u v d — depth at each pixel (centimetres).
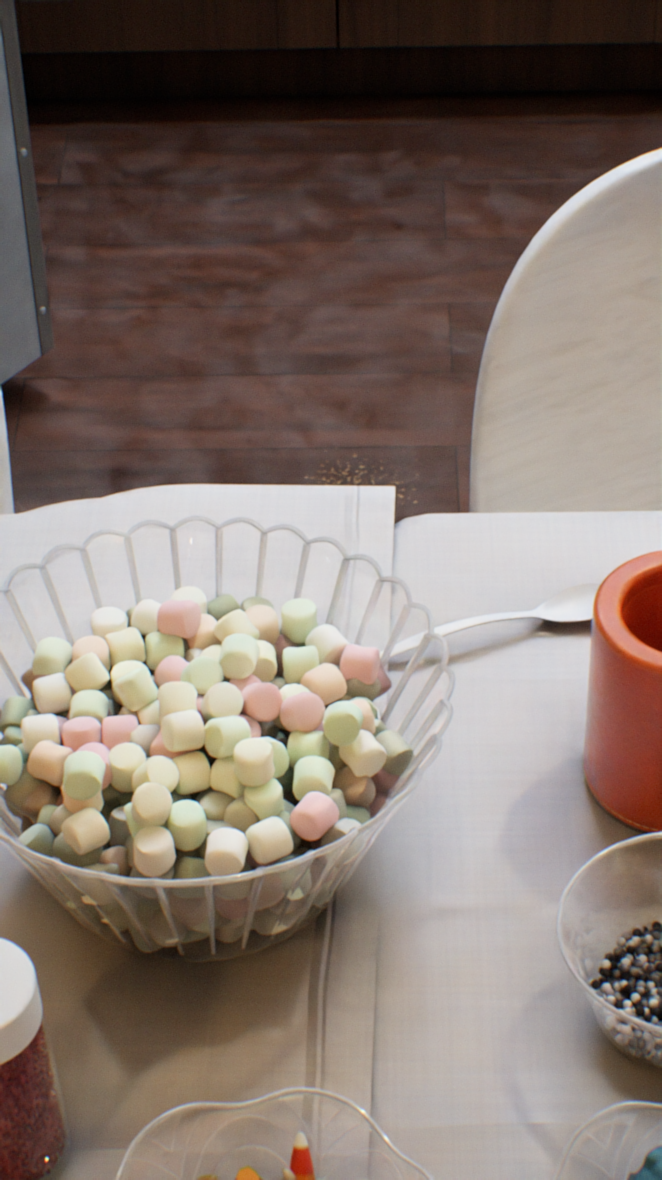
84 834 95.5
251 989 100.3
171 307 268.0
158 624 103.7
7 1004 87.2
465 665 115.0
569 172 287.0
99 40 289.6
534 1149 94.3
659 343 135.0
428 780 109.4
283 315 266.4
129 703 100.5
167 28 288.4
